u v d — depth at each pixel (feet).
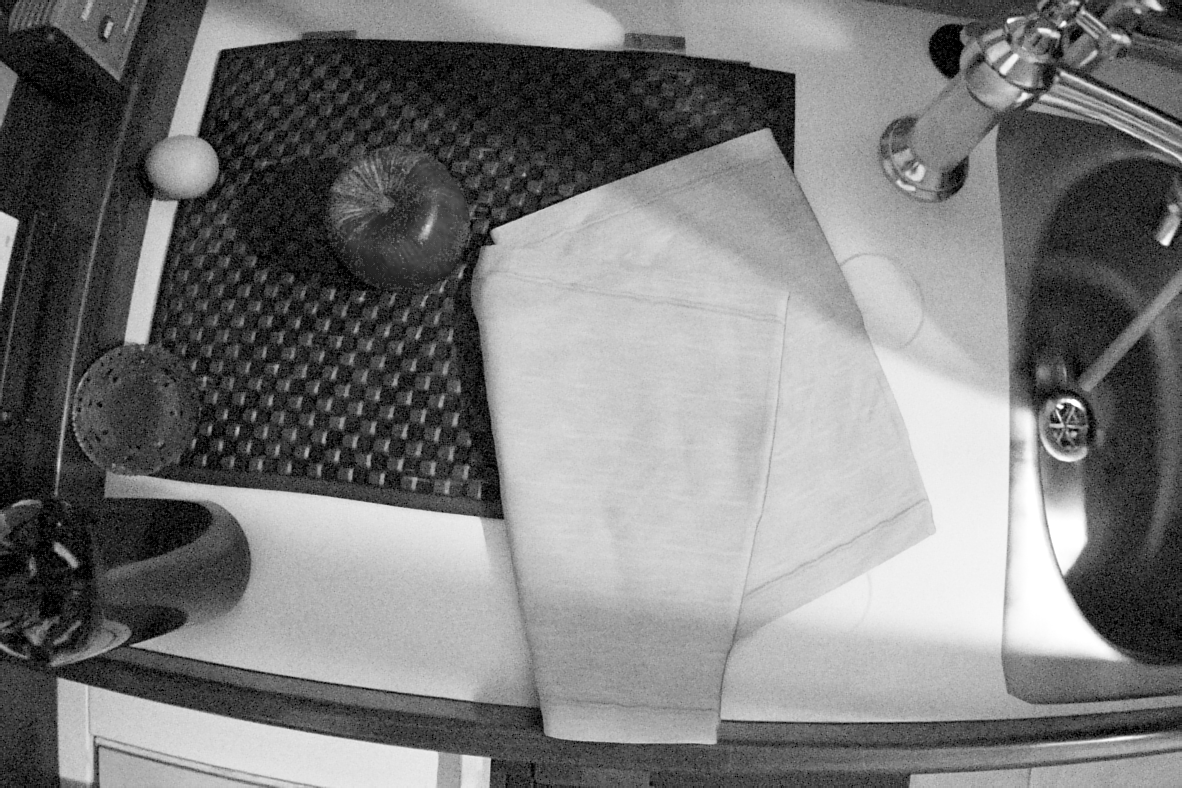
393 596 1.219
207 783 1.275
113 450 1.156
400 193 1.072
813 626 1.199
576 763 1.073
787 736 1.102
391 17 1.372
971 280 1.275
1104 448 1.703
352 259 1.074
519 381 1.193
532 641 1.151
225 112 1.340
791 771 1.063
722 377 1.221
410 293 1.279
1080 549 1.669
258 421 1.253
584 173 1.303
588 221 1.276
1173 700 1.157
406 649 1.206
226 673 1.162
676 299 1.240
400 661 1.204
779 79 1.324
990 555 1.208
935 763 1.056
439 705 1.154
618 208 1.278
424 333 1.268
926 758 1.058
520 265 1.238
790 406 1.227
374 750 1.292
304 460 1.240
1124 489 1.687
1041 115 1.318
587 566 1.182
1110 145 1.307
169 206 1.327
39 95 1.170
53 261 1.163
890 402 1.234
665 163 1.288
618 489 1.199
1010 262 1.275
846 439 1.227
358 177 1.064
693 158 1.288
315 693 1.131
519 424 1.185
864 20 1.353
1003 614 1.192
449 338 1.266
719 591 1.180
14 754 1.143
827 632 1.197
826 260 1.266
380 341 1.268
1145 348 1.724
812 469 1.218
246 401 1.259
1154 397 1.708
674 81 1.318
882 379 1.239
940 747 1.062
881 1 1.351
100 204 1.176
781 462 1.214
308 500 1.244
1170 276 1.602
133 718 1.303
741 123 1.312
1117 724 1.086
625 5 1.364
